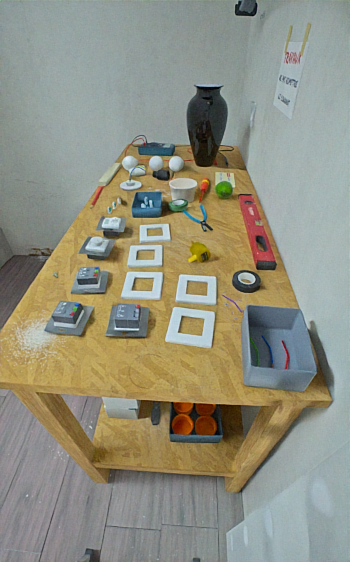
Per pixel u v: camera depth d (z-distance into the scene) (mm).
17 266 2049
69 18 1198
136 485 1029
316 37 516
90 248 660
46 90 1397
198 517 955
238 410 971
